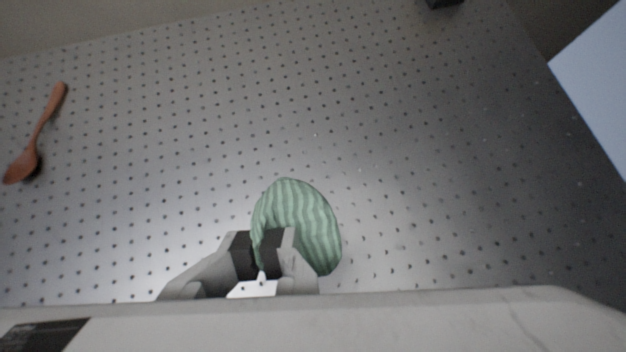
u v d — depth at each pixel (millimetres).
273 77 445
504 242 345
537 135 391
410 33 462
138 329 65
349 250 350
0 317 74
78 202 389
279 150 401
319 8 490
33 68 474
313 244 123
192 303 72
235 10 498
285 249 102
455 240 348
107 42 487
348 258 347
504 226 351
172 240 365
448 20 468
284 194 123
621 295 320
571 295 61
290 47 464
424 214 361
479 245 345
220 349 58
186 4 616
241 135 412
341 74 441
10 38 585
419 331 57
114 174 401
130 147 414
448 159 385
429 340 55
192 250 359
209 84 446
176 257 357
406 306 63
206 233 366
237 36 477
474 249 344
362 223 361
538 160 378
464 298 64
